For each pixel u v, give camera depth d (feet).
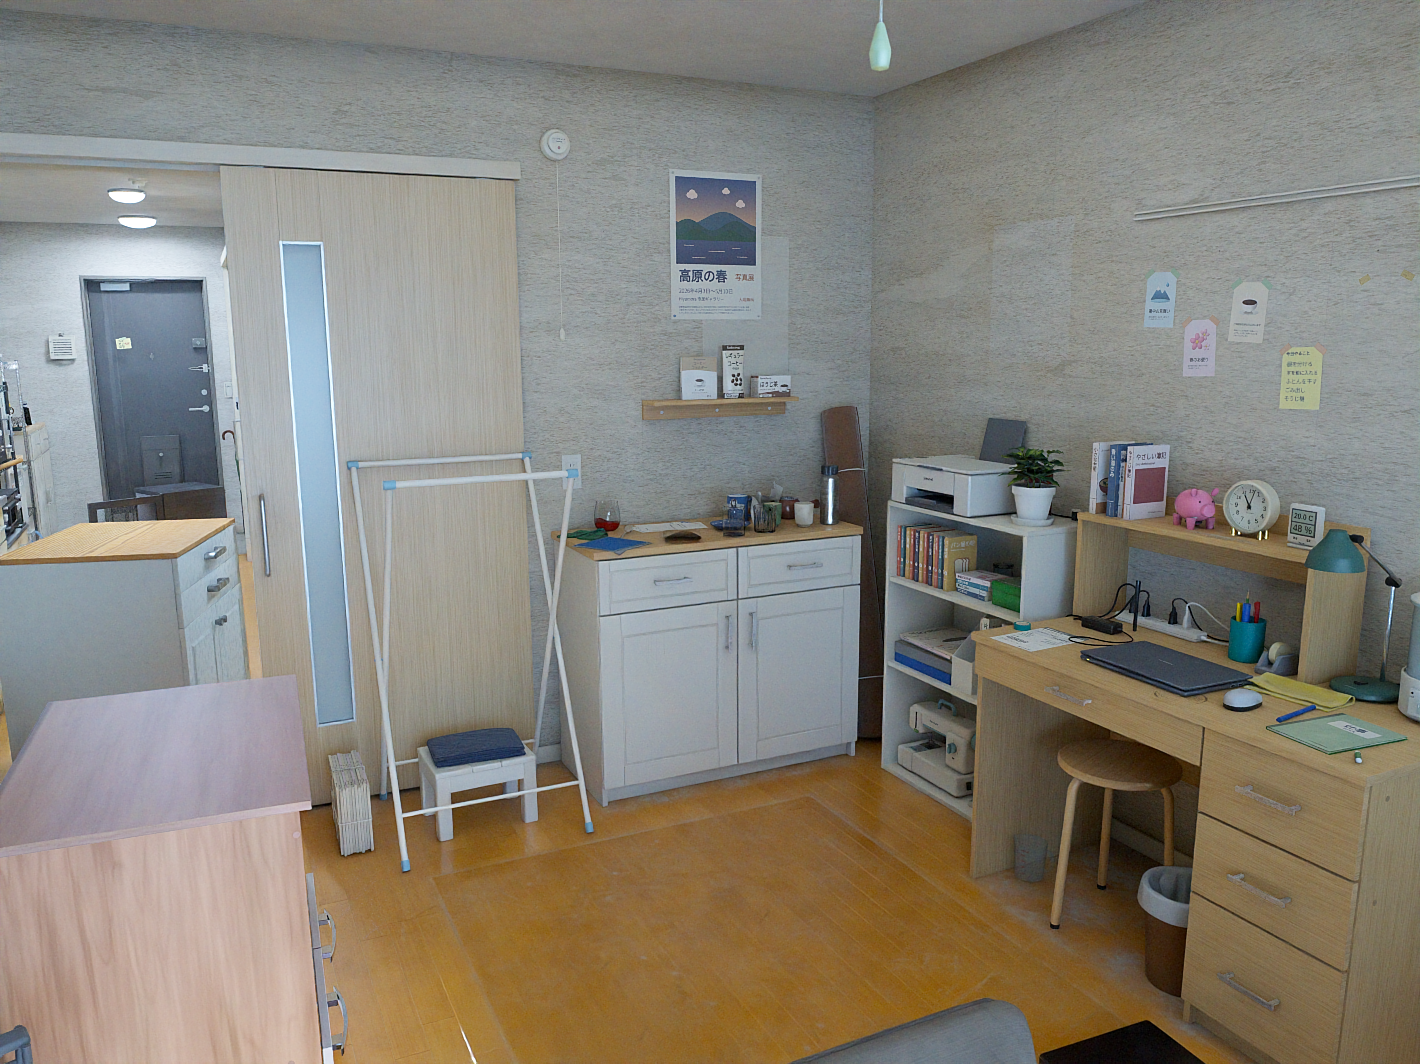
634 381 12.402
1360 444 8.016
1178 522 9.003
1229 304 8.932
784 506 12.746
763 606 11.844
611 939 8.899
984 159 11.484
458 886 9.785
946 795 11.534
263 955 5.528
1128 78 9.661
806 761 12.632
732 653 11.768
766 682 12.023
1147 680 7.946
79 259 25.732
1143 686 7.911
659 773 11.615
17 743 12.245
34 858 5.032
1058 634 9.315
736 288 12.759
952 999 8.040
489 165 11.107
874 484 13.907
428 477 11.398
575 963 8.557
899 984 8.237
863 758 12.715
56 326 25.750
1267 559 8.672
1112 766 8.756
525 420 11.917
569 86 11.526
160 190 20.419
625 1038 7.623
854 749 12.788
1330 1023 6.614
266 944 5.524
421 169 10.822
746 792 11.787
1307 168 8.198
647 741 11.487
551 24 10.037
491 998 8.101
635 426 12.498
